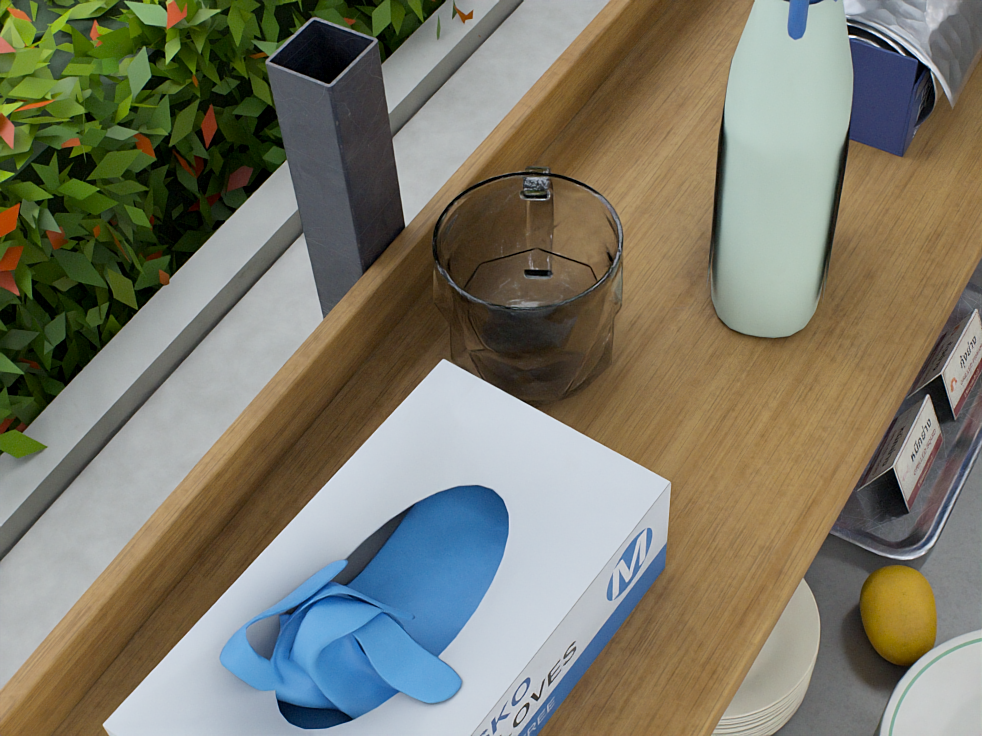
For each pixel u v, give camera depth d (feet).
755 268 2.313
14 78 8.045
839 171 2.214
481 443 2.075
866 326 2.455
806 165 2.123
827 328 2.458
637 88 2.854
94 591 2.080
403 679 1.849
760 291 2.352
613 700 2.071
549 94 2.671
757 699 3.691
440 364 2.167
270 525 2.288
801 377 2.398
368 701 1.875
